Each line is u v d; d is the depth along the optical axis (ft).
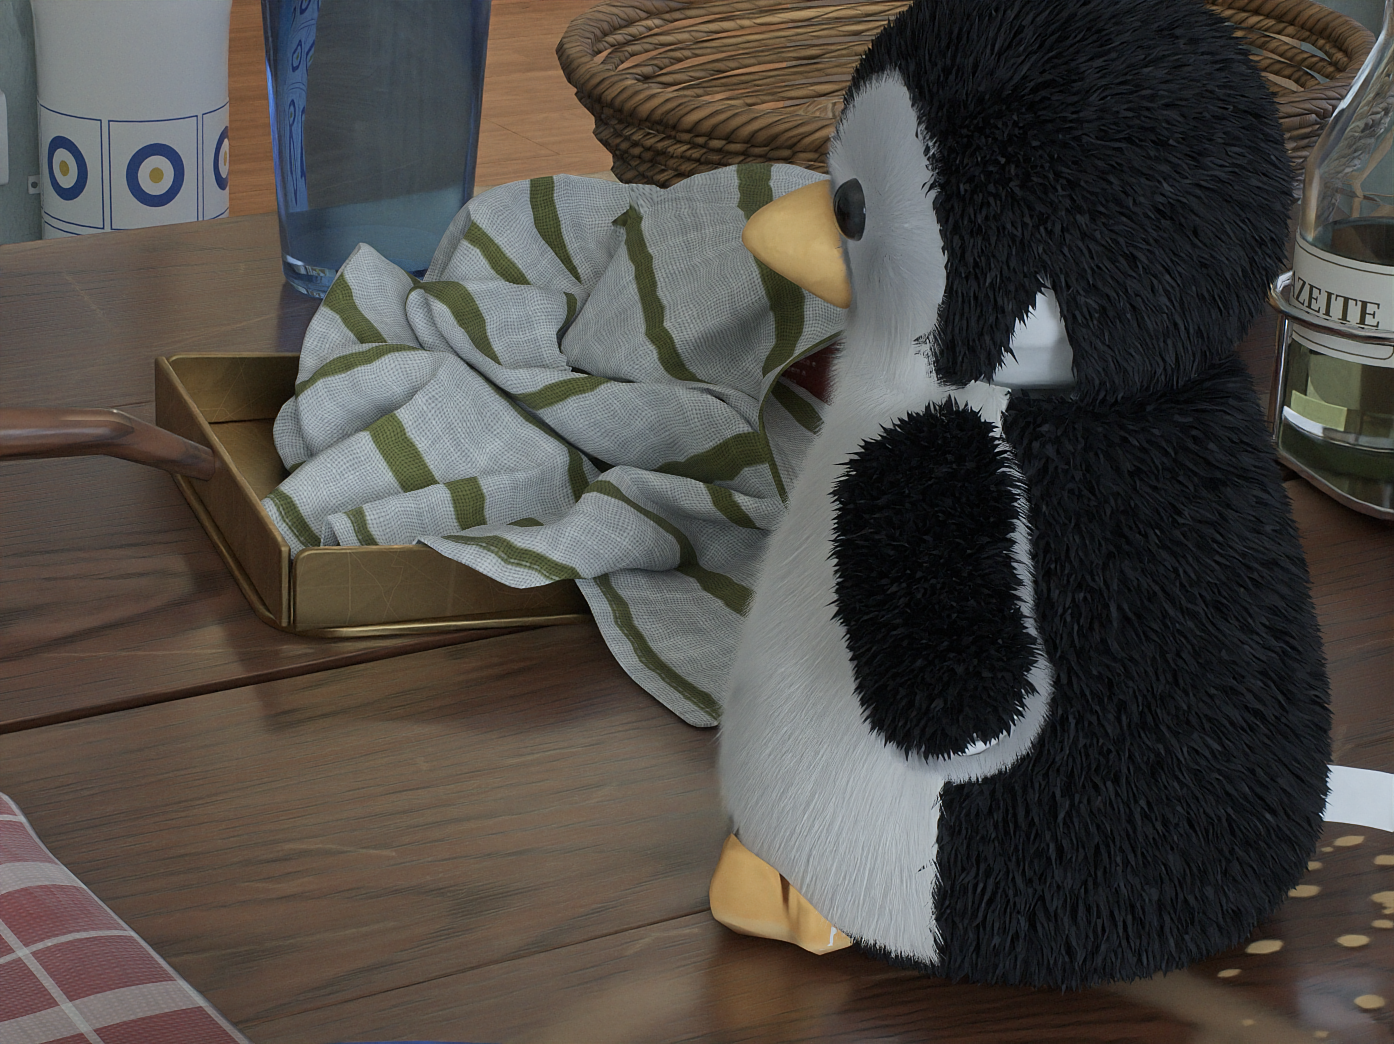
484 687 2.589
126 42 9.039
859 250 2.098
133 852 2.309
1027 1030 2.130
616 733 2.521
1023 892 2.097
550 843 2.347
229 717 2.520
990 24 2.064
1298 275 3.088
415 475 2.843
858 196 2.084
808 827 2.157
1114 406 2.099
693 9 3.849
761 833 2.204
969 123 2.023
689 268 2.914
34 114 9.601
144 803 2.380
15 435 2.756
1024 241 1.997
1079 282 2.007
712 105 3.303
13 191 9.642
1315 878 2.344
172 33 9.070
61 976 2.108
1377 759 2.532
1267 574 2.154
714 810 2.406
